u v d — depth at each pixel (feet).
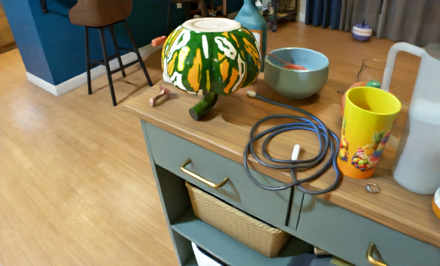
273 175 1.571
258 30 2.332
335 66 8.686
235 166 1.778
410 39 10.168
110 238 4.077
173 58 1.661
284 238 2.433
